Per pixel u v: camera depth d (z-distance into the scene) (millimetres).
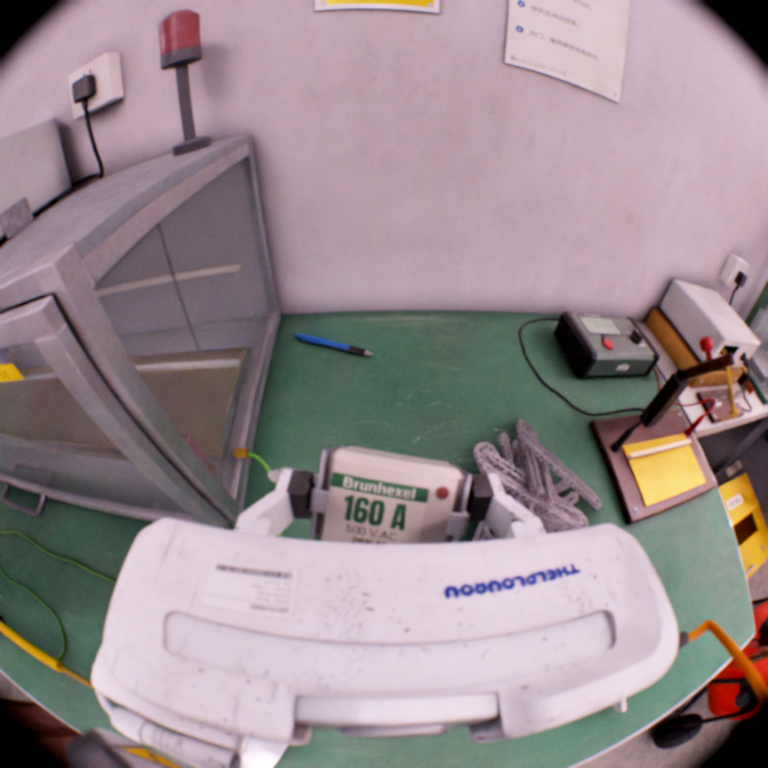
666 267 531
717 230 432
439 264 550
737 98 174
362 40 267
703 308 457
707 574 257
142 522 329
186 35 168
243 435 393
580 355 494
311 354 532
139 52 204
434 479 145
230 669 62
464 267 555
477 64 292
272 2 202
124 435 176
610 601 77
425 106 347
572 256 532
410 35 262
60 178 271
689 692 145
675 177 371
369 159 408
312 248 513
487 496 139
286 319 592
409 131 377
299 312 609
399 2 218
